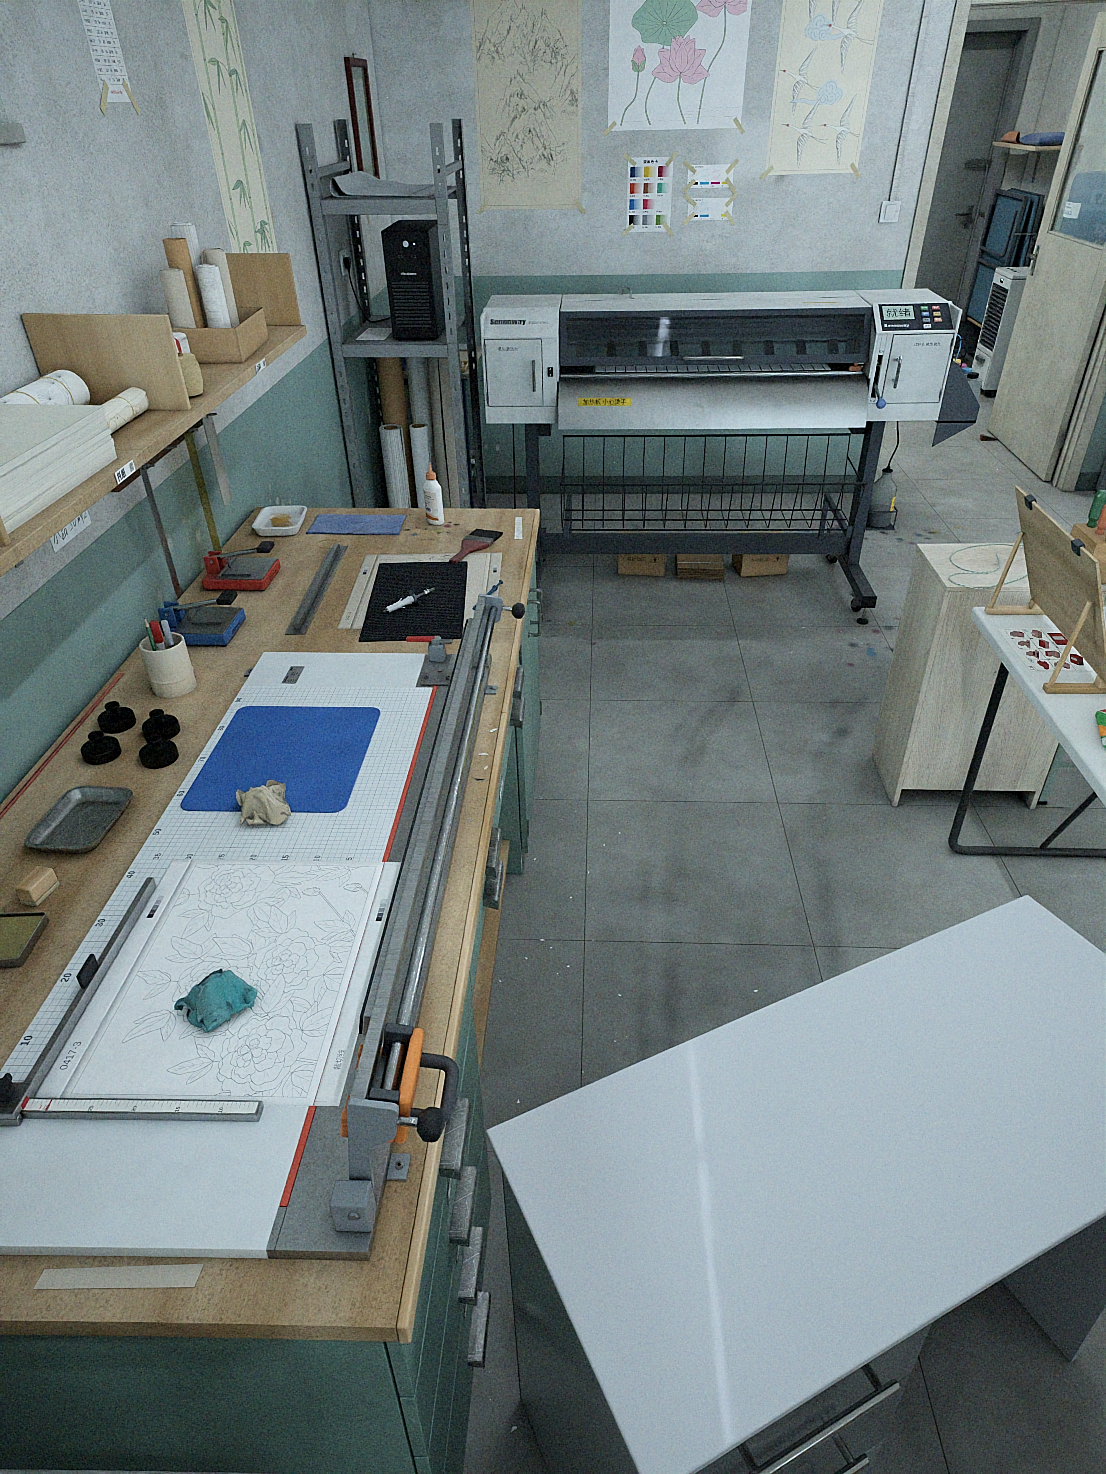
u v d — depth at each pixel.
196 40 2.383
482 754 1.697
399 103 4.267
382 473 4.313
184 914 1.348
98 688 1.917
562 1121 1.164
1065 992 1.323
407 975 1.059
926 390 3.474
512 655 2.001
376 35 4.136
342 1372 1.006
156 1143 1.055
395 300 3.449
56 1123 1.079
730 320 3.647
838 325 3.636
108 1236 0.972
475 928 1.375
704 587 4.221
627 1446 0.893
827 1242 1.041
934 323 3.380
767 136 4.281
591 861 2.711
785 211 4.442
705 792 2.974
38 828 1.512
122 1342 0.982
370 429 4.137
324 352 3.448
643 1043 2.188
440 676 1.890
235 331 2.010
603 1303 0.992
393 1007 1.204
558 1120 1.165
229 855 1.452
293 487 3.109
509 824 2.565
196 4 2.385
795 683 3.519
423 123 4.305
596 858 2.722
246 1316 0.923
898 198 4.398
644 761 3.118
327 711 1.787
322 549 2.488
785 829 2.819
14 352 1.650
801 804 2.917
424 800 1.301
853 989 1.329
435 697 1.829
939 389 3.470
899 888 2.604
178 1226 0.978
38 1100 1.090
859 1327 0.972
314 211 3.250
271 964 1.267
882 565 4.385
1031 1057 1.235
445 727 1.437
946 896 2.577
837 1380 0.941
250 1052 1.151
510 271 4.630
